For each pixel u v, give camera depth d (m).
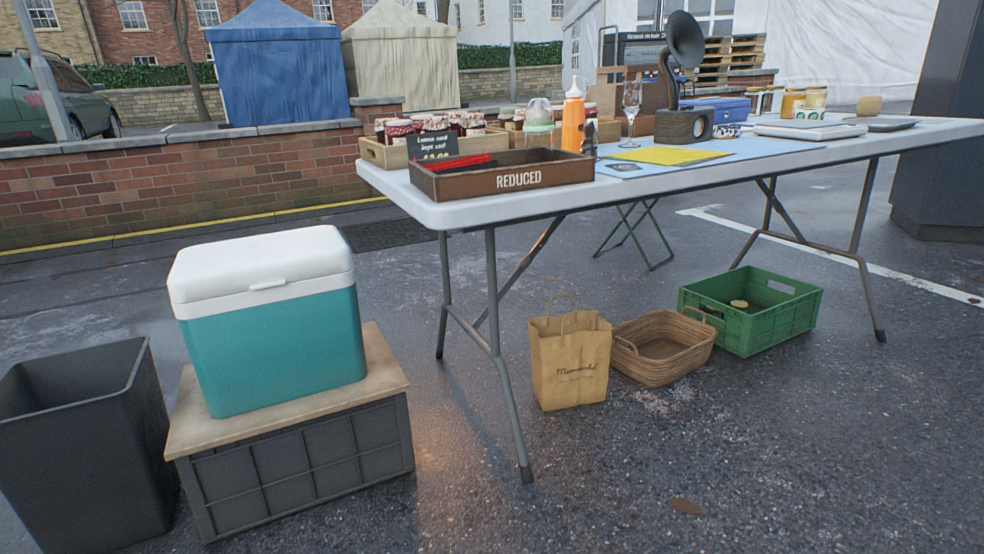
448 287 1.557
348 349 1.171
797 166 1.235
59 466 1.007
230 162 3.694
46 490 1.013
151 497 1.112
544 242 1.446
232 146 3.667
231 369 1.073
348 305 1.135
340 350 1.163
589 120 1.374
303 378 1.149
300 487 1.180
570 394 1.500
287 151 3.829
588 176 1.013
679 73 4.545
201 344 1.030
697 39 1.366
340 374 1.184
